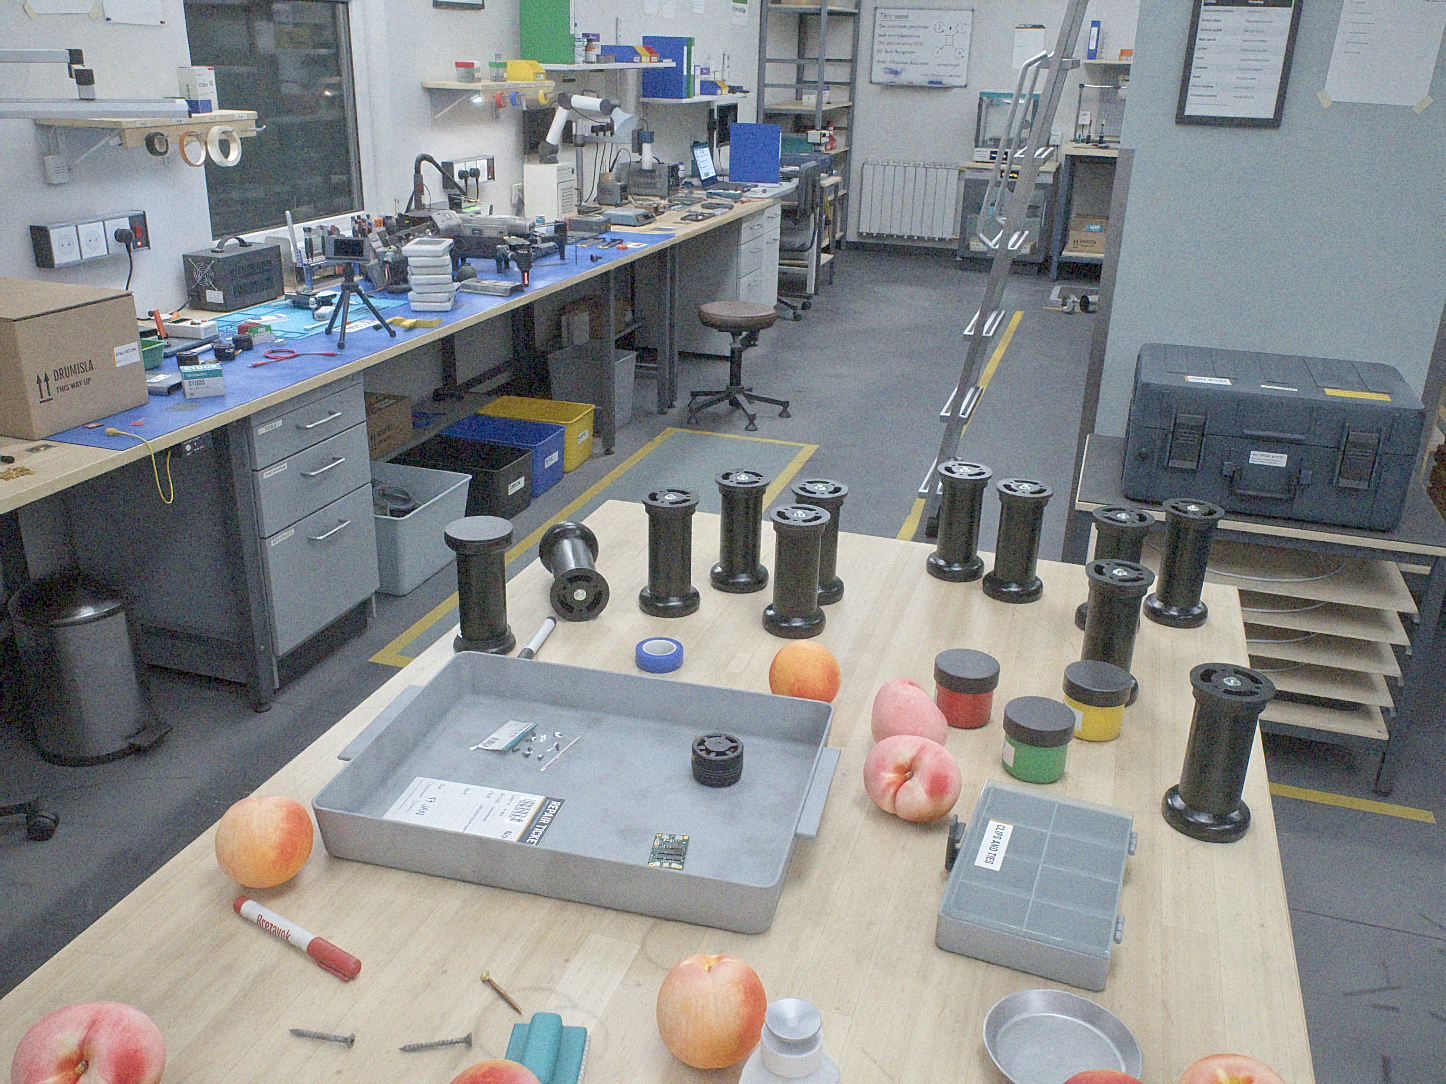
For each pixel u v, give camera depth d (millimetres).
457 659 1295
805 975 942
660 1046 872
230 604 2958
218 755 2785
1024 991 898
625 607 1541
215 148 3176
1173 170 2954
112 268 3302
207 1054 854
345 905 1003
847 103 9220
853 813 1142
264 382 2839
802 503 1525
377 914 994
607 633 1473
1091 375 3176
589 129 5911
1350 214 2872
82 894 2330
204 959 941
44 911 2282
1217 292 3017
